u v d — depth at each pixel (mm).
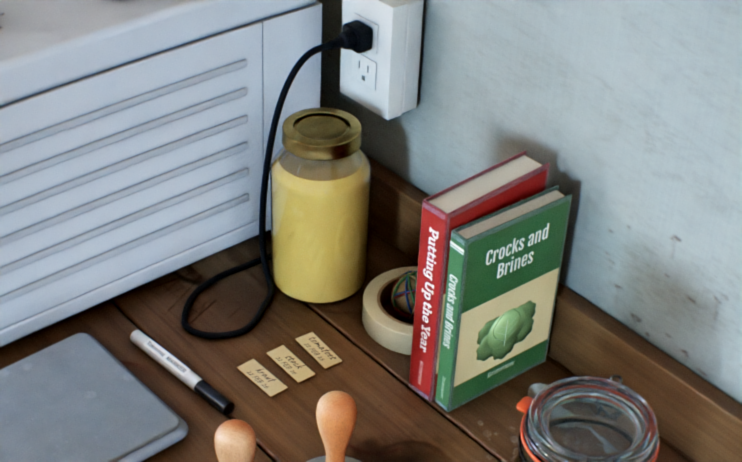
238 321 1158
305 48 1176
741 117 882
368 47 1128
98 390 1040
